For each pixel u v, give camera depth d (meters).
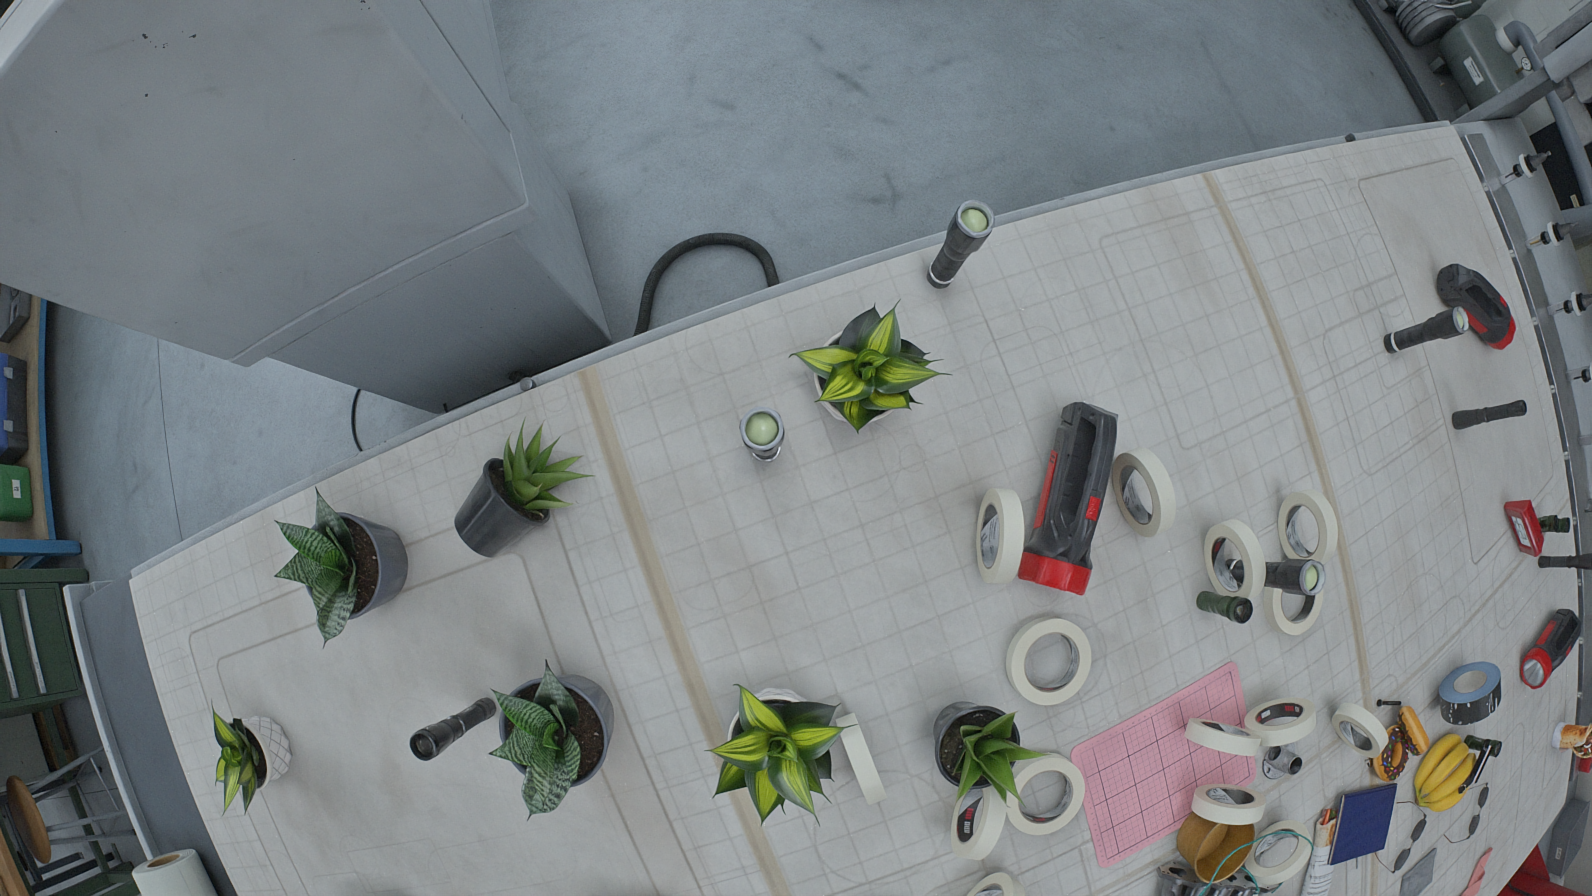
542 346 1.519
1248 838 0.765
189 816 0.856
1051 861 0.828
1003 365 0.892
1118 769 0.838
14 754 1.215
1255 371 0.892
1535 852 1.383
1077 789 0.812
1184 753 0.838
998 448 0.882
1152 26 1.816
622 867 0.831
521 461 0.804
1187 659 0.854
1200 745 0.839
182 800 0.859
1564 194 1.401
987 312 0.899
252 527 0.873
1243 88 1.798
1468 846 0.798
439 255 0.959
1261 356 0.894
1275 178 0.924
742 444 0.883
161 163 0.474
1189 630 0.858
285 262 0.771
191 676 0.849
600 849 0.833
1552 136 1.344
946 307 0.899
